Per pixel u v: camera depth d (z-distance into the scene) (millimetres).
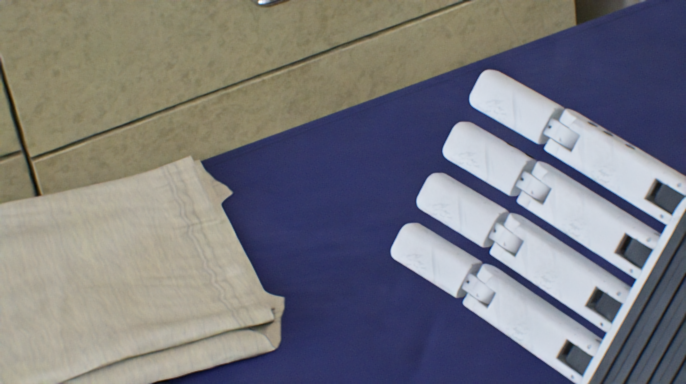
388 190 1111
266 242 1080
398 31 1367
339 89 1367
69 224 1104
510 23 1415
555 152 549
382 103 1203
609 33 1241
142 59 1271
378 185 1117
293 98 1351
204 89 1309
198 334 987
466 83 1210
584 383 527
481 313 559
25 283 1066
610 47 1224
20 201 1140
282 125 1358
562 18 1438
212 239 1085
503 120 557
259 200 1121
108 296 1031
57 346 996
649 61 1201
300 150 1166
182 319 1005
